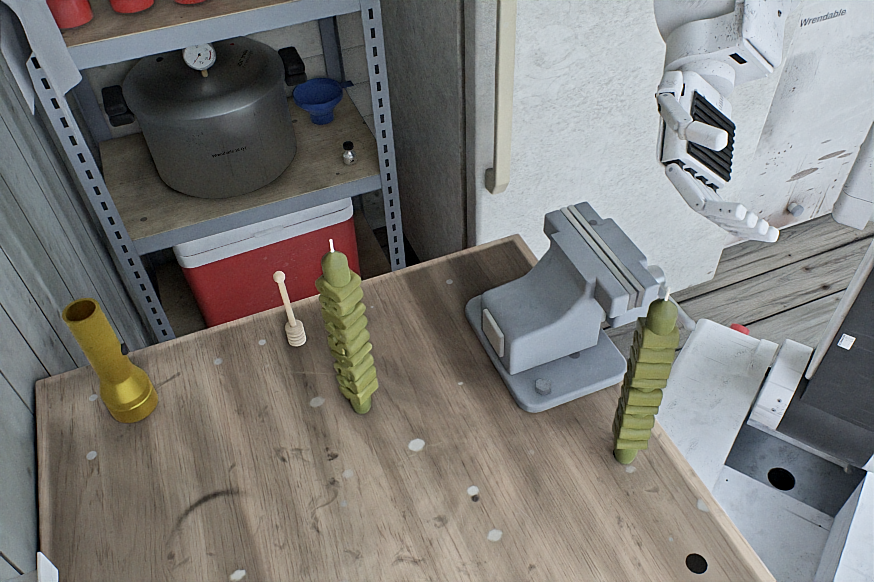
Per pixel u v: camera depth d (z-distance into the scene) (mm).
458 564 664
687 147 631
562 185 1483
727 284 2094
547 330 756
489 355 819
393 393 796
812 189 2107
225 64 1515
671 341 580
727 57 645
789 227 2247
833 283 2081
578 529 682
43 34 817
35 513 723
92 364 728
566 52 1267
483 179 1391
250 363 833
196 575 667
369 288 907
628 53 1321
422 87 1534
